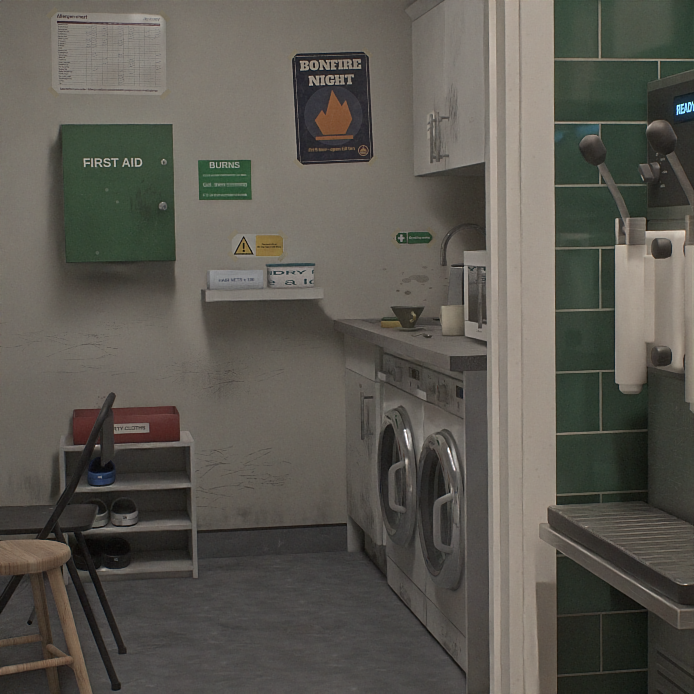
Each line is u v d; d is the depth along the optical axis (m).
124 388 5.510
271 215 5.559
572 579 2.382
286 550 5.660
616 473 2.381
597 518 2.191
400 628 4.561
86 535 5.500
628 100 2.339
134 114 5.442
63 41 5.375
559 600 2.380
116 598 5.004
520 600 2.367
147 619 4.719
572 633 2.388
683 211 2.176
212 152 5.503
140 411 5.491
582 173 2.334
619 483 2.384
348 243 5.619
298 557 5.604
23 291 5.419
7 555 3.630
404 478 4.552
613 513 2.236
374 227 5.632
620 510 2.251
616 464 2.380
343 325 5.407
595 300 2.354
